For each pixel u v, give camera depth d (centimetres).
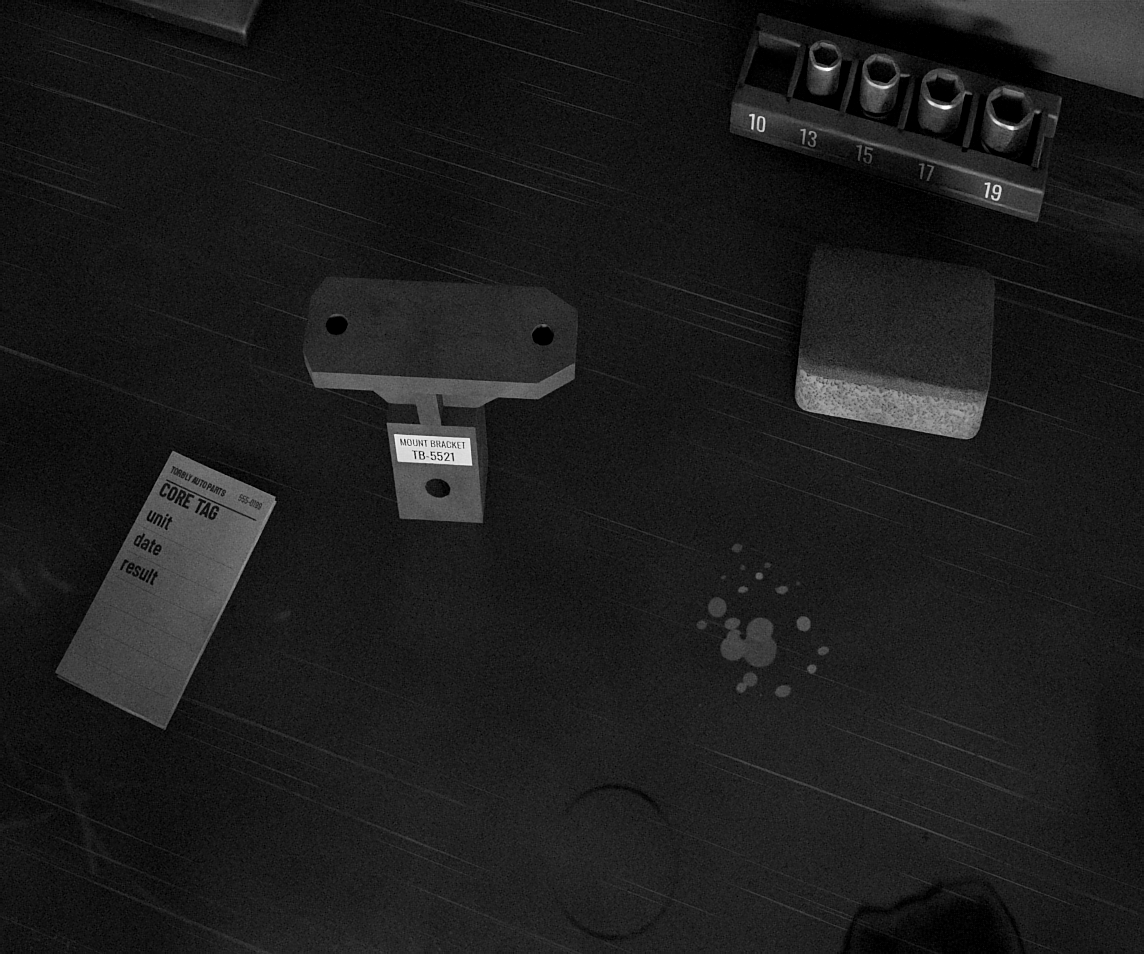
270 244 92.4
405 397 79.1
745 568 82.2
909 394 83.9
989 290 85.7
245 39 98.9
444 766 77.7
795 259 91.1
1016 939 73.3
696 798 76.7
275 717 79.0
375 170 94.7
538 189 93.8
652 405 86.8
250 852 75.9
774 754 77.6
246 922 74.4
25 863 75.9
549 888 74.8
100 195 94.3
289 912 74.6
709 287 90.3
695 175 94.0
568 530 83.4
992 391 86.8
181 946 73.9
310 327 76.8
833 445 85.5
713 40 98.9
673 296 90.1
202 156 95.5
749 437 85.8
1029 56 96.6
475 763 77.7
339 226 92.9
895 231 91.9
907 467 84.8
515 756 77.8
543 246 91.9
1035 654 79.7
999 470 84.6
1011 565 82.0
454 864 75.4
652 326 89.2
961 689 78.9
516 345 76.1
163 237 92.8
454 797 76.9
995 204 92.0
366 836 76.2
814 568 82.1
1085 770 76.9
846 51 95.5
